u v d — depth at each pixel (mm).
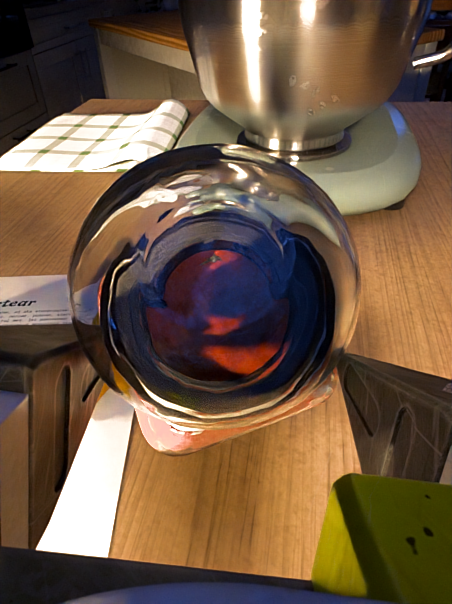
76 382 81
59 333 87
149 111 663
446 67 2433
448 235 350
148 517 182
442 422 64
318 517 180
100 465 201
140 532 177
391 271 314
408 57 340
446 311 278
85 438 213
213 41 320
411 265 319
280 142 387
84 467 201
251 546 172
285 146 388
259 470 197
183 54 1333
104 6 4223
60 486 80
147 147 486
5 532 58
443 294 291
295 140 383
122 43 1671
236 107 350
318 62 303
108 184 453
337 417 218
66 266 334
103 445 210
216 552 171
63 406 78
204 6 309
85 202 421
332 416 218
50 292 308
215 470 198
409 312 278
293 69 308
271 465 199
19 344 69
